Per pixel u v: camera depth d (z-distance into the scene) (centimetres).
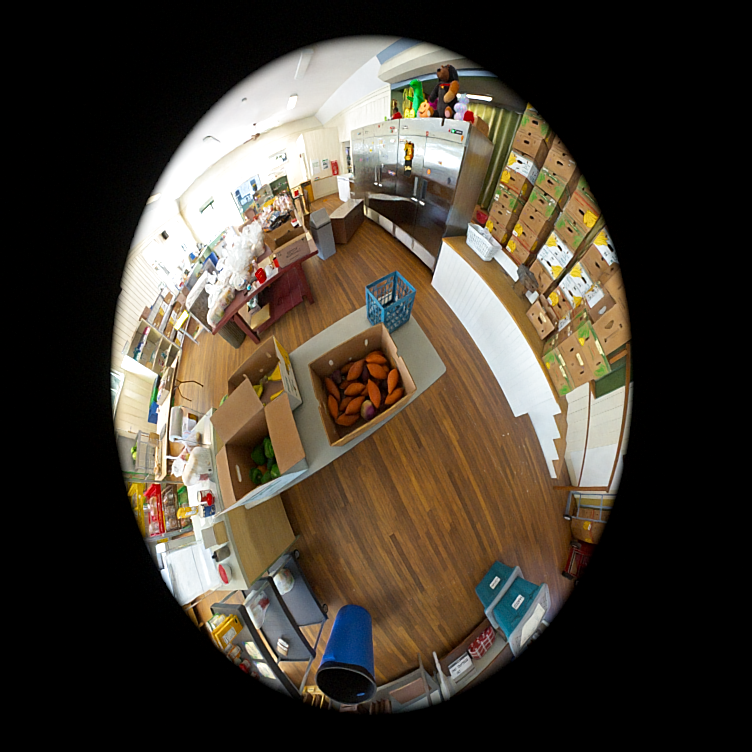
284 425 56.5
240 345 197.2
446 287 203.3
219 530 40.7
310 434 82.4
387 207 236.6
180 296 135.4
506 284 135.6
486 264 147.6
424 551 106.1
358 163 220.8
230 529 47.9
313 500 127.4
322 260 263.8
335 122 257.6
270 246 116.2
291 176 440.3
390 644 58.3
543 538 73.3
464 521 113.1
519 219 96.6
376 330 82.8
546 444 116.5
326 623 70.1
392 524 119.4
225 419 49.6
